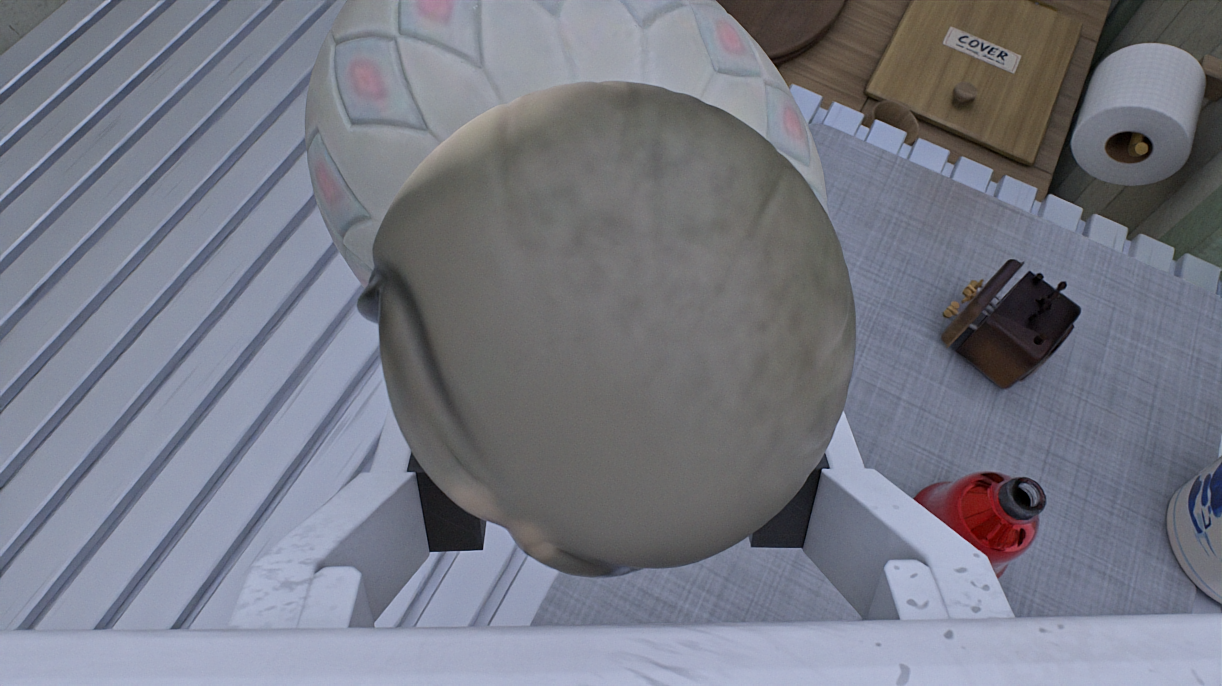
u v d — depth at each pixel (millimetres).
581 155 85
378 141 156
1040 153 1268
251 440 530
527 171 85
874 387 562
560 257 80
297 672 83
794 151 173
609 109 90
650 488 83
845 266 99
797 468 93
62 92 634
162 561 481
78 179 596
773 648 87
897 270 607
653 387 80
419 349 86
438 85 151
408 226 90
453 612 480
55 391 523
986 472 477
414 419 88
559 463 82
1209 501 486
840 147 656
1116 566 517
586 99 92
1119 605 506
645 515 85
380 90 156
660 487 83
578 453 81
